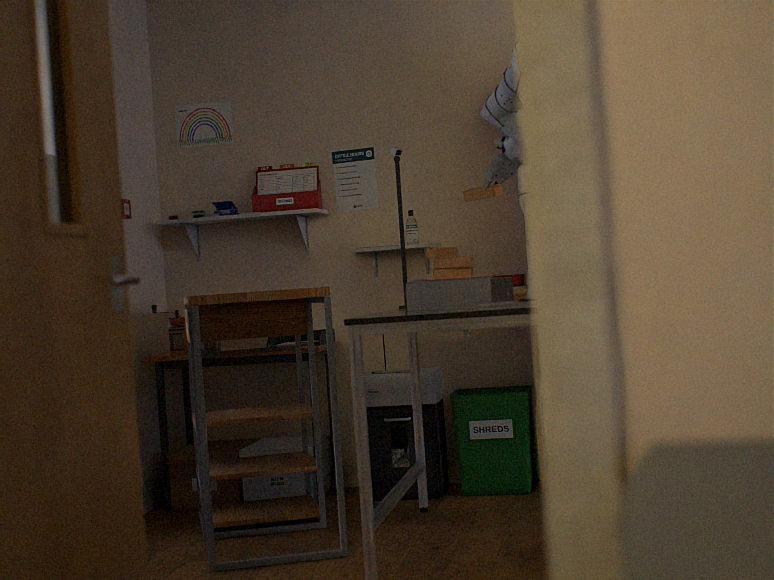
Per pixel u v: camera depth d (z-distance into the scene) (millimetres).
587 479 1174
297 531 4747
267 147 5775
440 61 5622
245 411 5015
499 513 4833
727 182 1161
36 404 2054
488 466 5240
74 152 2264
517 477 5221
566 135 1171
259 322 4758
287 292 4206
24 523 1990
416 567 4011
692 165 1166
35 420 2047
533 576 3785
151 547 4632
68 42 2262
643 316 1177
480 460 5244
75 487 2172
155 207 5813
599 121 1181
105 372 2322
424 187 5646
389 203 5677
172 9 5845
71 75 2262
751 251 1158
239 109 5796
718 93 1161
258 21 5772
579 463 1175
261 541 4603
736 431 1164
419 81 5641
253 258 5797
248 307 4750
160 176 5872
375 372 5419
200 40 5824
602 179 1182
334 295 5731
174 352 5439
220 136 5814
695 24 1163
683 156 1168
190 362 5128
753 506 1128
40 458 2056
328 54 5715
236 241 5811
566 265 1173
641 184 1175
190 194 5847
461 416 5247
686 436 1172
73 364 2195
